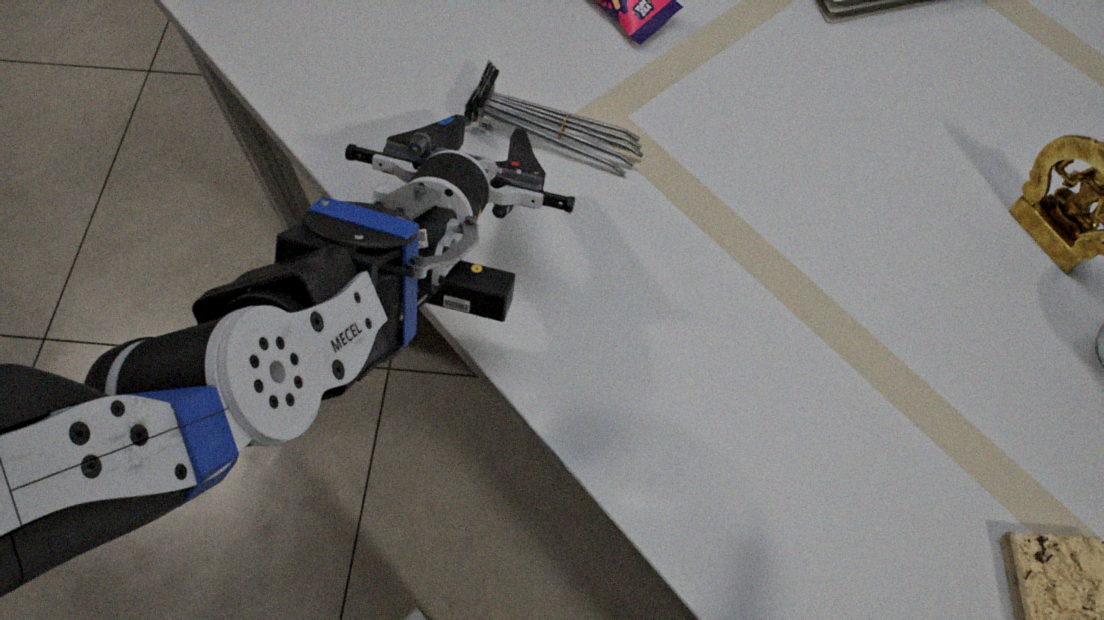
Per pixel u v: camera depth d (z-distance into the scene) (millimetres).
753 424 681
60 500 277
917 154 796
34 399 283
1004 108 820
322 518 1371
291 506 1379
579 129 783
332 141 803
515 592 1320
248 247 1592
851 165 791
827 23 868
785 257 748
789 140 804
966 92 829
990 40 858
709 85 833
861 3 860
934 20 870
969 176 786
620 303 728
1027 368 702
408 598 1317
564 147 800
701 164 792
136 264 1576
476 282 637
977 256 748
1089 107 821
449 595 1318
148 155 1685
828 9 873
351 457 1415
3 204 1634
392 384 1472
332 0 883
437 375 1479
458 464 1410
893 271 742
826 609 619
